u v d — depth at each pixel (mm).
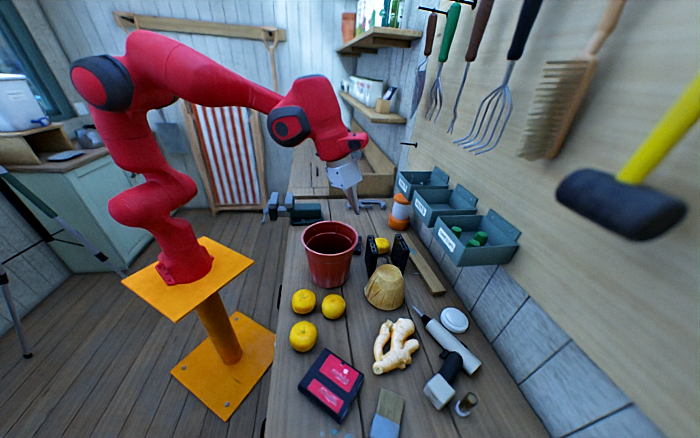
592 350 363
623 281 324
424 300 687
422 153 893
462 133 654
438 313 653
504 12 502
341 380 477
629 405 333
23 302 1459
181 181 751
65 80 1757
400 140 1136
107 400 1136
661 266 288
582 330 376
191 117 2047
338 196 1229
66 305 1541
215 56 1903
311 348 549
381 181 1216
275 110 506
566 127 368
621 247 324
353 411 453
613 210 257
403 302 677
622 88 318
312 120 505
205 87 503
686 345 270
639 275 307
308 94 478
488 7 481
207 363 1291
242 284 1780
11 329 1389
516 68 478
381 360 510
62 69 1739
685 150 266
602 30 311
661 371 291
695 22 256
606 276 342
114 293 1641
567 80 348
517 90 477
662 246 286
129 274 1791
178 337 1413
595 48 319
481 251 476
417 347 549
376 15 1089
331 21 1886
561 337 419
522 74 465
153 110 2052
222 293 1700
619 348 330
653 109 290
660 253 288
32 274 1510
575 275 383
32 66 1560
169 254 807
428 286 716
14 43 1470
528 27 400
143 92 524
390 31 859
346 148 536
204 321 1042
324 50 1988
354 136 537
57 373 1216
